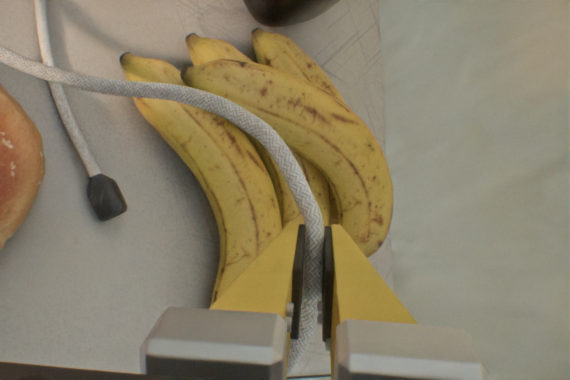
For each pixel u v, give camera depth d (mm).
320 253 129
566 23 393
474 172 432
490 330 392
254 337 66
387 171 270
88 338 218
